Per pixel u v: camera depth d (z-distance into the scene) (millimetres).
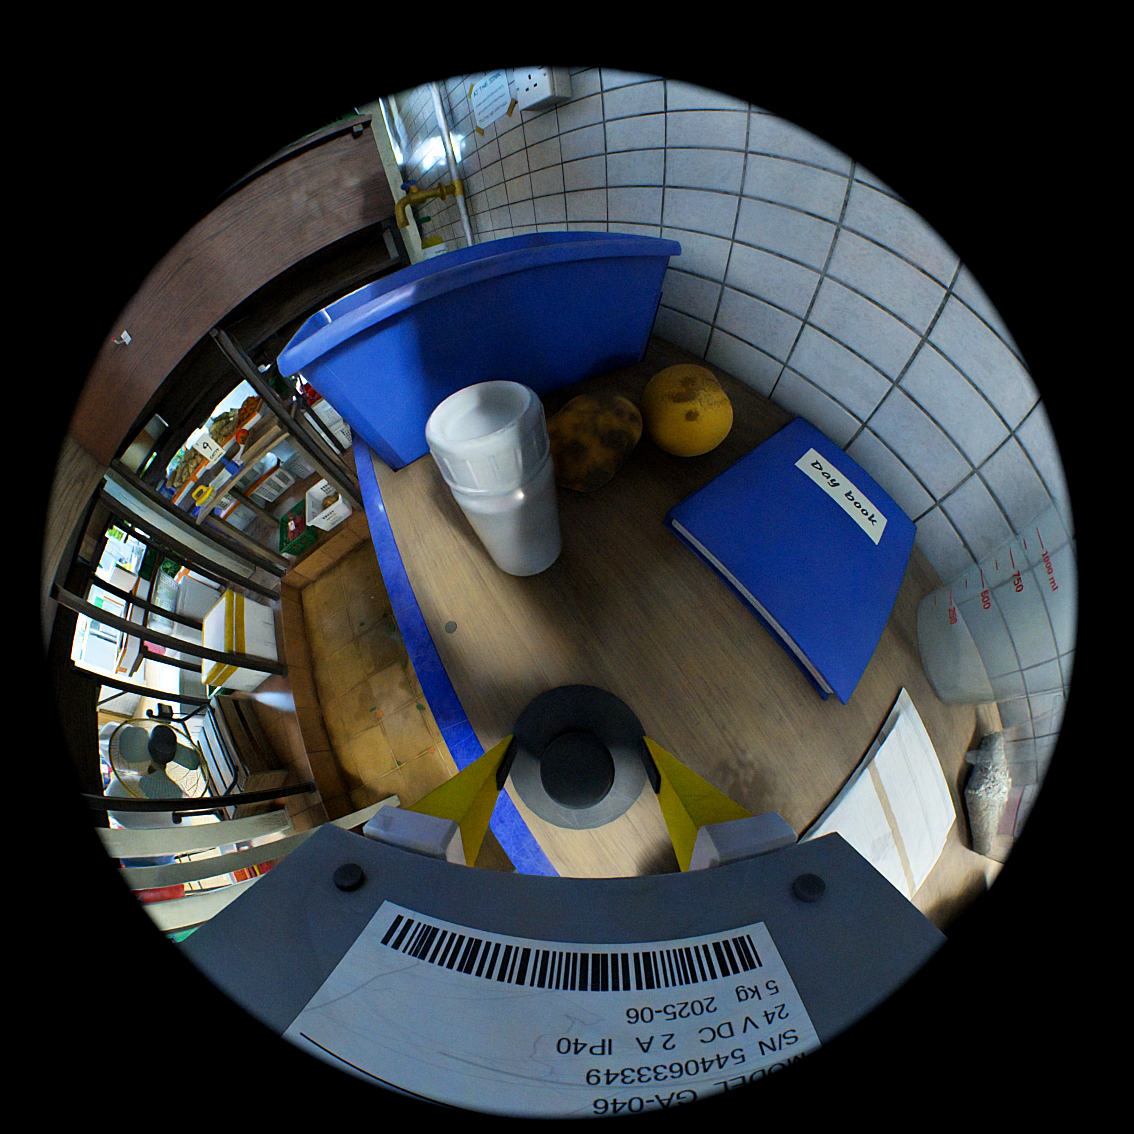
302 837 412
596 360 222
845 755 106
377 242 548
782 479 162
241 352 508
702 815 60
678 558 162
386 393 152
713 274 175
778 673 130
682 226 150
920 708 102
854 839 81
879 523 142
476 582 168
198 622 839
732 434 201
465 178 237
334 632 1112
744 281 157
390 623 1102
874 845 75
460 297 123
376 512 201
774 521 149
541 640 151
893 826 75
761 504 155
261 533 1256
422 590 169
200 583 980
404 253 472
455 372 168
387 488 211
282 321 575
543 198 215
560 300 154
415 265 196
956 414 68
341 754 900
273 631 967
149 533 401
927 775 80
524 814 118
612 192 157
